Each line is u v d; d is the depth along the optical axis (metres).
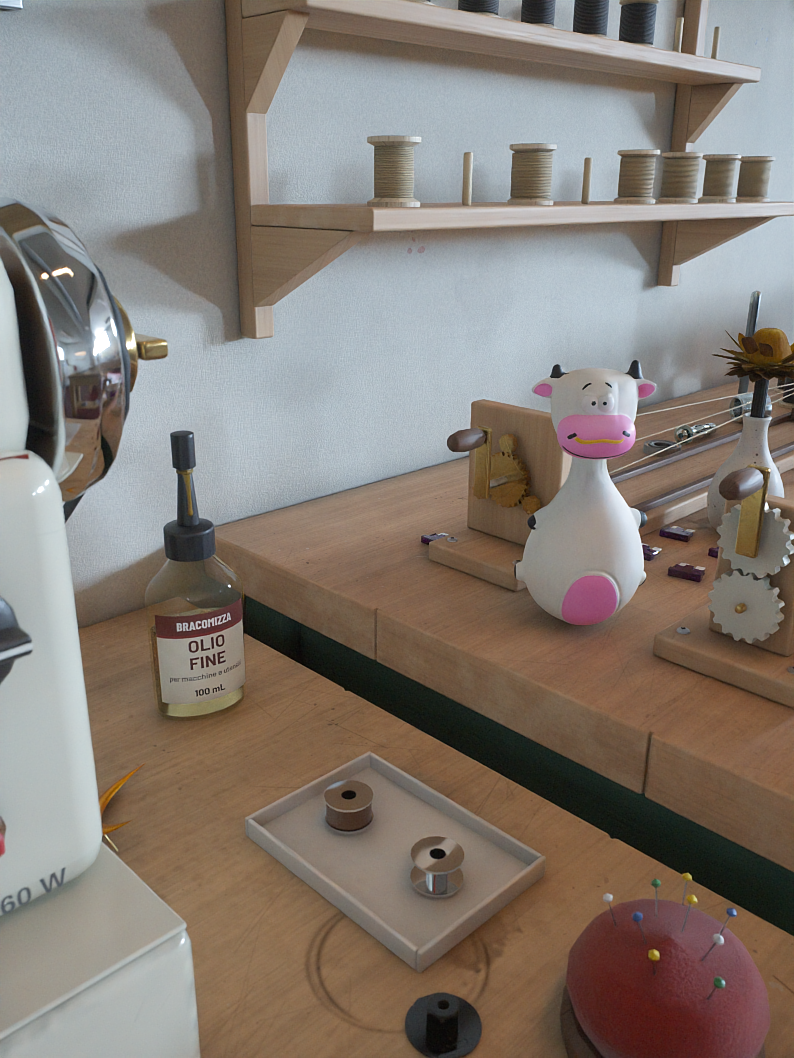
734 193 0.985
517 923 0.338
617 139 0.820
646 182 0.673
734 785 0.361
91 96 0.492
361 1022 0.298
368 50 0.609
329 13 0.503
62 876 0.258
